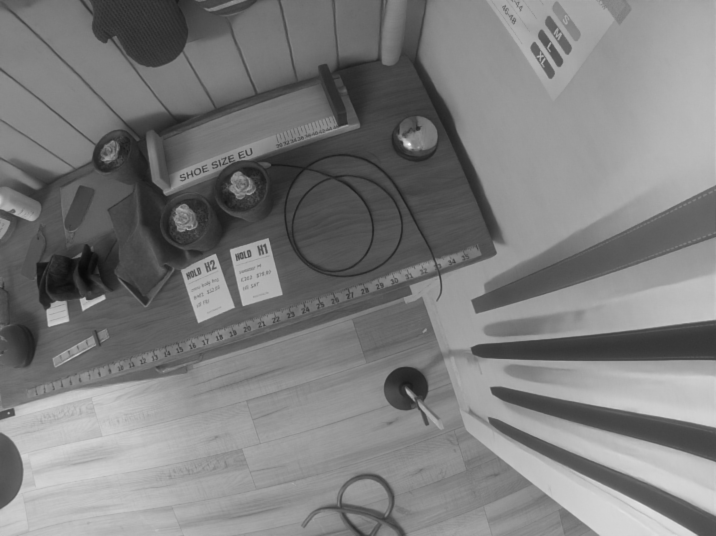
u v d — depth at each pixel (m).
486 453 1.364
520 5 0.366
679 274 0.283
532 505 1.316
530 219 0.541
